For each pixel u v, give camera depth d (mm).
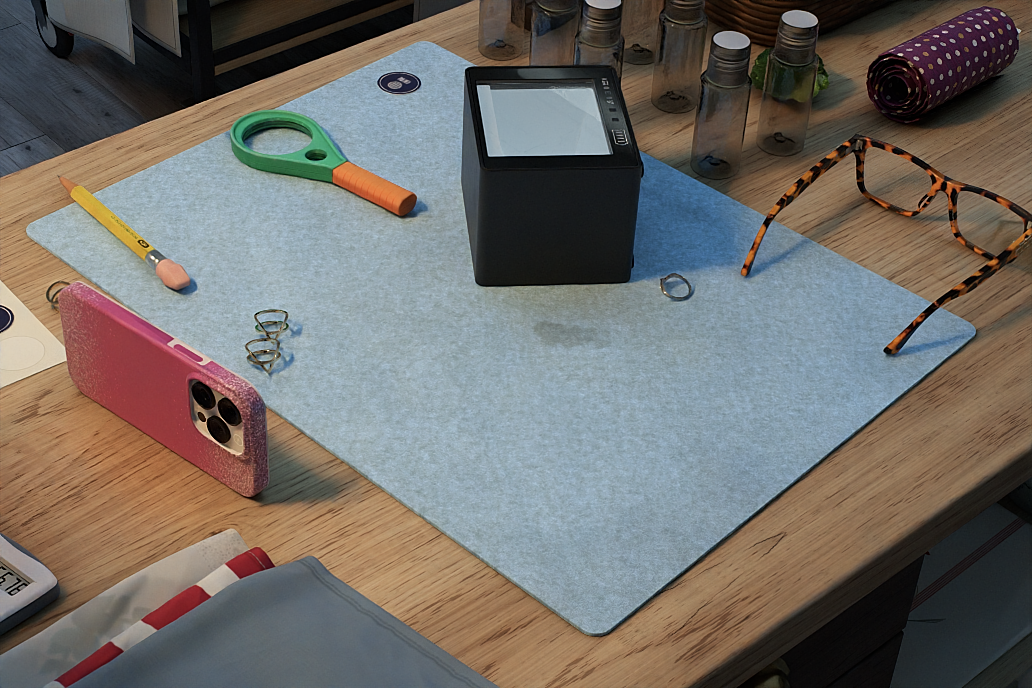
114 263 1128
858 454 1023
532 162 1082
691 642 907
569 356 1076
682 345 1090
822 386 1065
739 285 1140
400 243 1158
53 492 970
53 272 1121
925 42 1292
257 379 1047
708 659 899
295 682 853
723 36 1191
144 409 995
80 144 2872
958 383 1077
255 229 1163
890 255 1177
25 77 3022
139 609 888
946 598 1486
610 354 1080
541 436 1019
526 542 953
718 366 1075
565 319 1104
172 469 988
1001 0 1462
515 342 1084
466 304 1111
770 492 992
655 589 931
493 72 1162
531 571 937
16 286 1109
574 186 1085
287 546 946
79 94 2988
